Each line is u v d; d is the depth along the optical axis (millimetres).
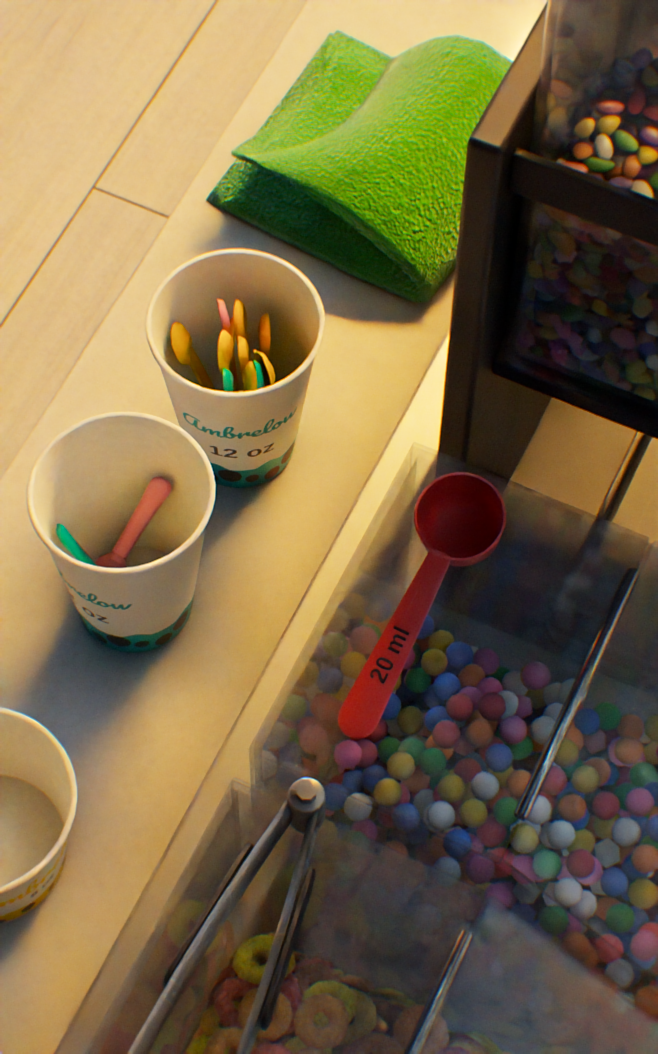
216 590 1145
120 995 1008
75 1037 998
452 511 960
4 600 1141
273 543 1159
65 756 1030
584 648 1111
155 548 1150
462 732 1066
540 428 1184
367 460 1185
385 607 1141
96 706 1111
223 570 1151
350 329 1228
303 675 1089
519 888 1033
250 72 2448
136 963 1016
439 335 1226
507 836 1061
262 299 1141
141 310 1233
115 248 2326
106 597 1059
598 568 1138
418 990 1039
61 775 1043
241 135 1296
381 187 1215
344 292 1240
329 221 1261
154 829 1078
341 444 1190
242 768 1064
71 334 2271
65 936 1051
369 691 915
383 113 1247
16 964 1044
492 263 894
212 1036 993
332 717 1109
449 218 1226
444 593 1126
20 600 1141
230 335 1124
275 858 1071
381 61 1318
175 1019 1031
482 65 1255
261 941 1011
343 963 1045
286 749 1079
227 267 1125
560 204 856
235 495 1173
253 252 1117
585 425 1186
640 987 1003
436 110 1236
